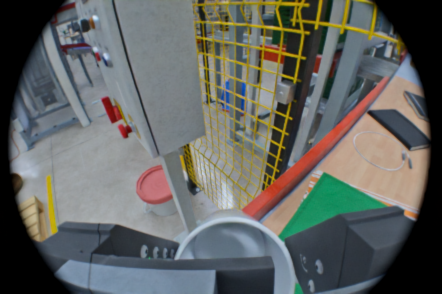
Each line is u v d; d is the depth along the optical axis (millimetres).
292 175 364
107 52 343
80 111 2234
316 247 80
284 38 1217
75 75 4406
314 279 81
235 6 1166
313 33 331
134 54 304
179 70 375
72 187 1569
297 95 422
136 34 290
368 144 491
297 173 368
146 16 285
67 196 1490
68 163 1822
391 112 590
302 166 382
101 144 2053
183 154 1275
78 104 2180
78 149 2000
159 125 408
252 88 1495
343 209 340
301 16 331
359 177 403
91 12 323
